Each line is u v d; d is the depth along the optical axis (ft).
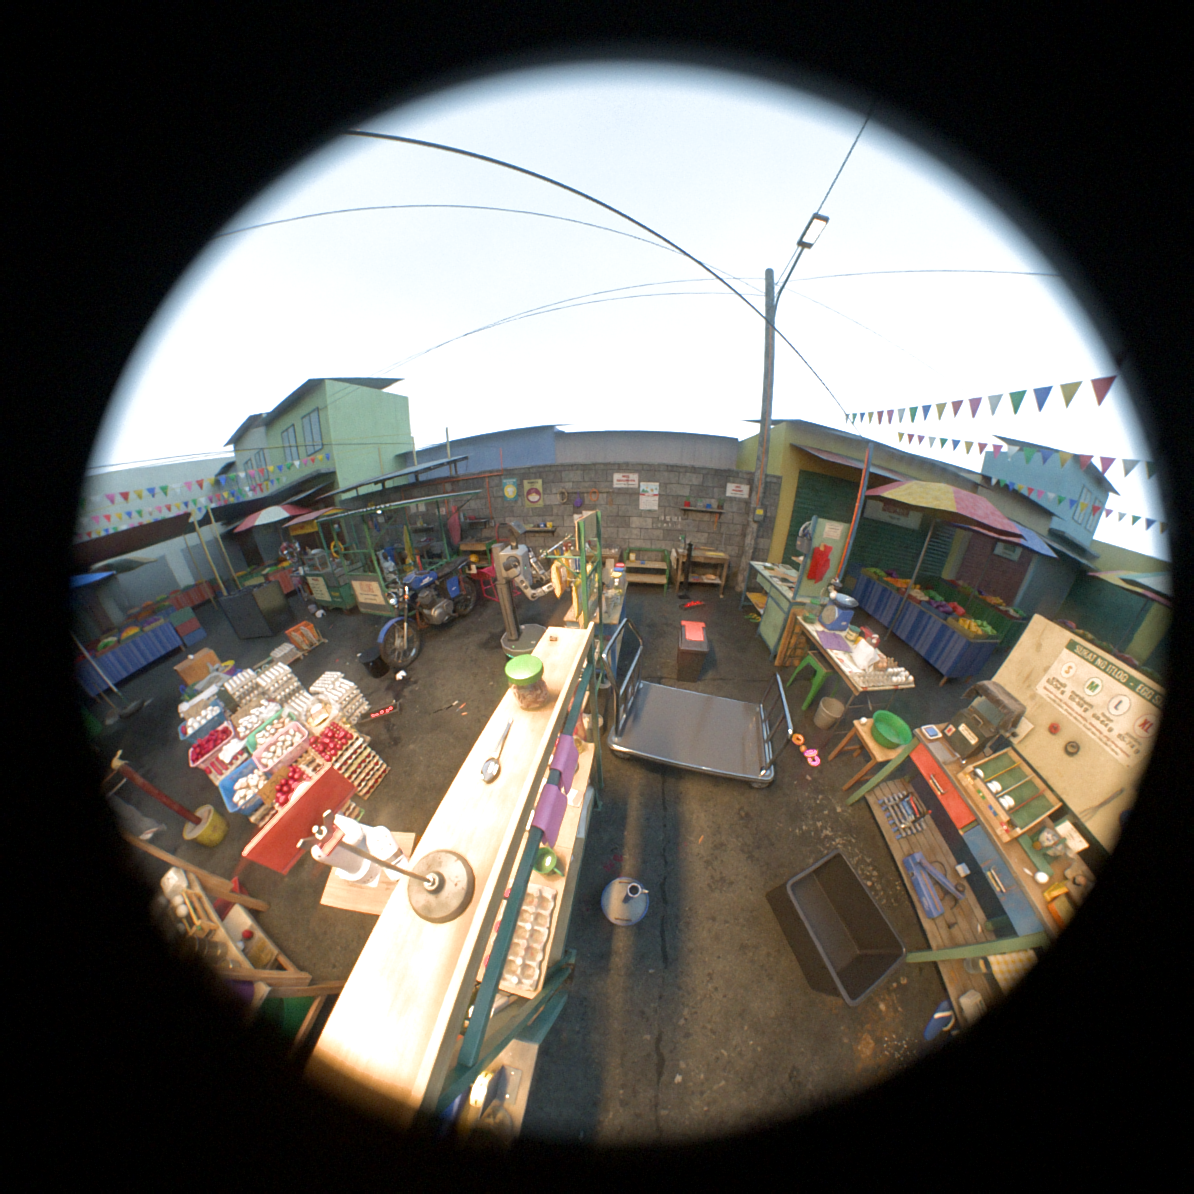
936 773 2.092
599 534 5.156
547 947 1.205
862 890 1.842
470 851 0.766
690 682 7.835
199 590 9.916
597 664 7.640
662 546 14.556
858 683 4.300
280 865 0.187
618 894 2.647
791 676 7.855
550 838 1.223
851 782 3.928
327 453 12.395
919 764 2.441
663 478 12.802
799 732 5.791
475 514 14.755
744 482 12.310
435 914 0.488
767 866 3.088
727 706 5.745
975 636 5.081
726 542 13.972
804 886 2.605
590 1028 1.082
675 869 3.269
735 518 13.278
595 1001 1.419
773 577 9.206
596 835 3.864
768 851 3.334
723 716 5.475
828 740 5.403
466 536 15.522
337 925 1.363
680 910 2.628
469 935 0.436
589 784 3.906
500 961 0.520
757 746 4.663
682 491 12.999
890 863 2.417
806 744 5.418
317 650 7.797
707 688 7.572
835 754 4.710
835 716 5.348
